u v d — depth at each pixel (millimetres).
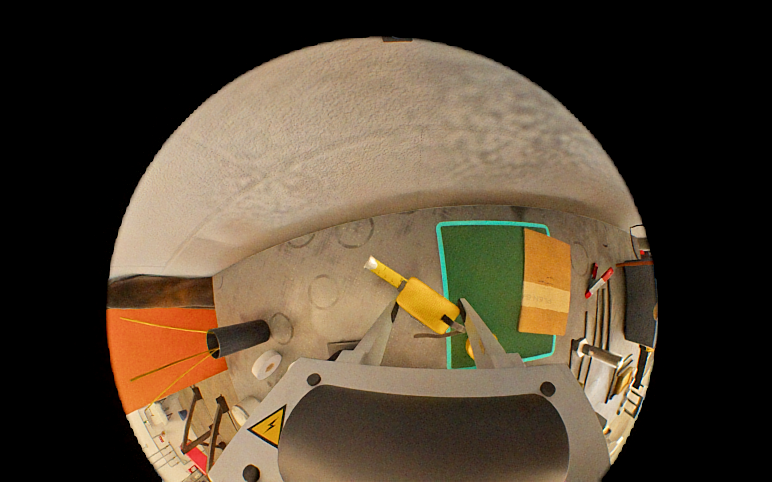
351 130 138
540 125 77
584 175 119
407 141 165
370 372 66
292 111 88
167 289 321
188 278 430
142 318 305
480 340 92
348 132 140
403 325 314
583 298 241
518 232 257
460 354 300
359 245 311
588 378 248
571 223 226
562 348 263
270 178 185
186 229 191
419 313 148
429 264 295
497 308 280
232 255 410
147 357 310
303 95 72
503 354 70
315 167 192
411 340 315
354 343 321
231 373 412
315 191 252
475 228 271
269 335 362
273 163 157
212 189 146
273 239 401
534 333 271
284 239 422
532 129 92
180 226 171
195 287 430
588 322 242
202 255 326
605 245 202
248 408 355
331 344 329
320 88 69
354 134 145
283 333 357
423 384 56
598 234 205
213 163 103
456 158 196
